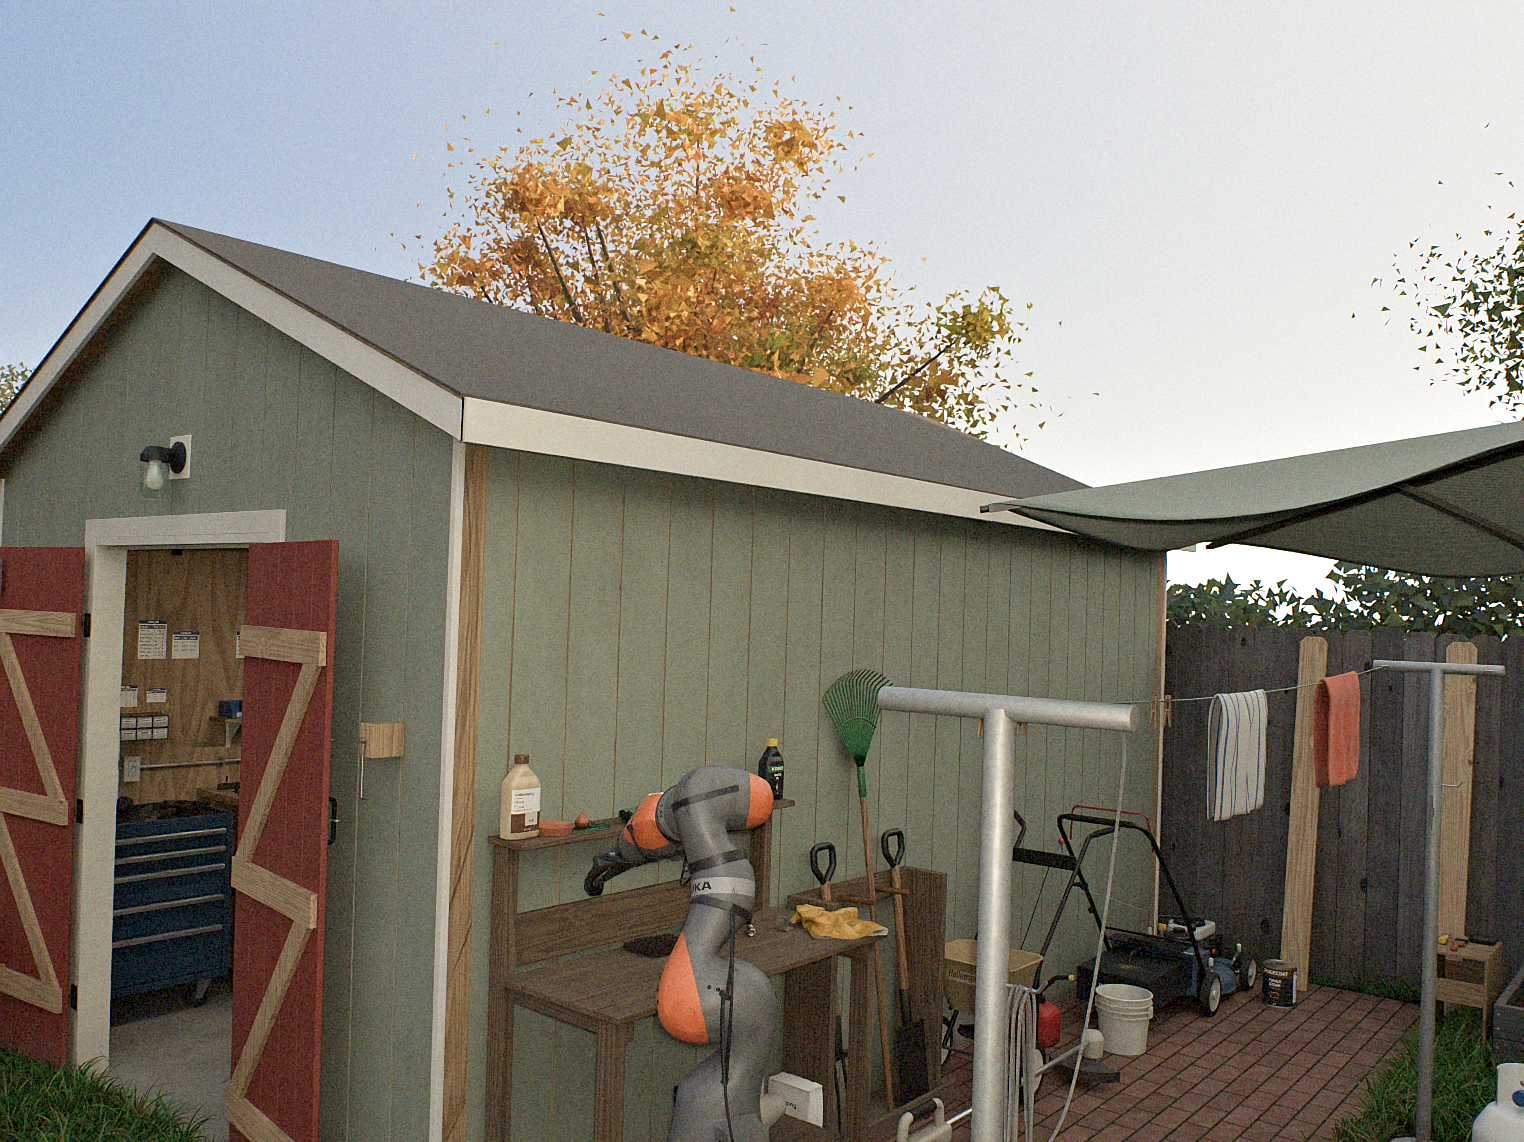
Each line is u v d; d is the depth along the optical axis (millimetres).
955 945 5013
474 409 3043
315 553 3381
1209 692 6763
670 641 3833
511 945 3256
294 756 3432
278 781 3495
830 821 4485
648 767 3762
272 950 3499
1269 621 9123
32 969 4638
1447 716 5953
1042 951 4885
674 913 3793
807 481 4085
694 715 3920
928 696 1915
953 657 5142
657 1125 3800
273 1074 3465
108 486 4589
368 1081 3365
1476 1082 4821
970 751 5257
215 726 5938
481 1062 3279
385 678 3384
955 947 5009
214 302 4114
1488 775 5879
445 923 3175
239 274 3788
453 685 3192
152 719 5559
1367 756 6235
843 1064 4293
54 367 4701
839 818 4527
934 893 4701
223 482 4017
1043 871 5792
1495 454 2141
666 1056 3830
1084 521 2175
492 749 3305
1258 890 6548
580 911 3495
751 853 4102
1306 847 6266
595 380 4091
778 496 4240
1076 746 6052
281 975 3400
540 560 3430
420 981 3230
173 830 5261
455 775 3213
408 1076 3249
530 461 3400
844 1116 4442
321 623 3332
